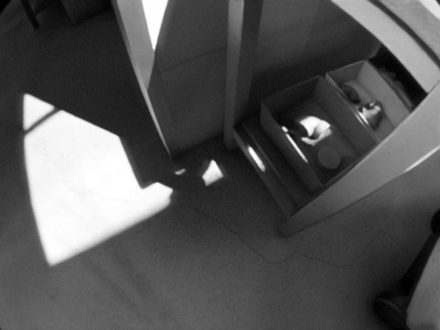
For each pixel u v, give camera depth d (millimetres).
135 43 379
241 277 717
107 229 759
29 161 843
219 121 809
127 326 641
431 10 82
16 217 749
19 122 922
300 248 750
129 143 875
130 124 905
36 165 837
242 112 662
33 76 1041
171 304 679
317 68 818
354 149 668
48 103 956
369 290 686
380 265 718
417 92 728
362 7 165
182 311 672
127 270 713
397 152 219
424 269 492
